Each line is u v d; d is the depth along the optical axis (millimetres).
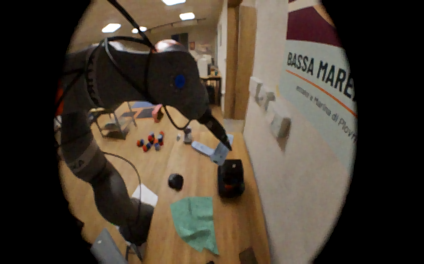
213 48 6122
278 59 351
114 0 56
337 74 101
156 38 5754
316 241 106
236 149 758
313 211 152
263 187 487
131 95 159
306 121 226
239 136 863
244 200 482
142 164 1546
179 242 343
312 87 191
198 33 5665
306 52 191
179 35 5730
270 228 345
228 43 1694
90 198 885
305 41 183
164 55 153
